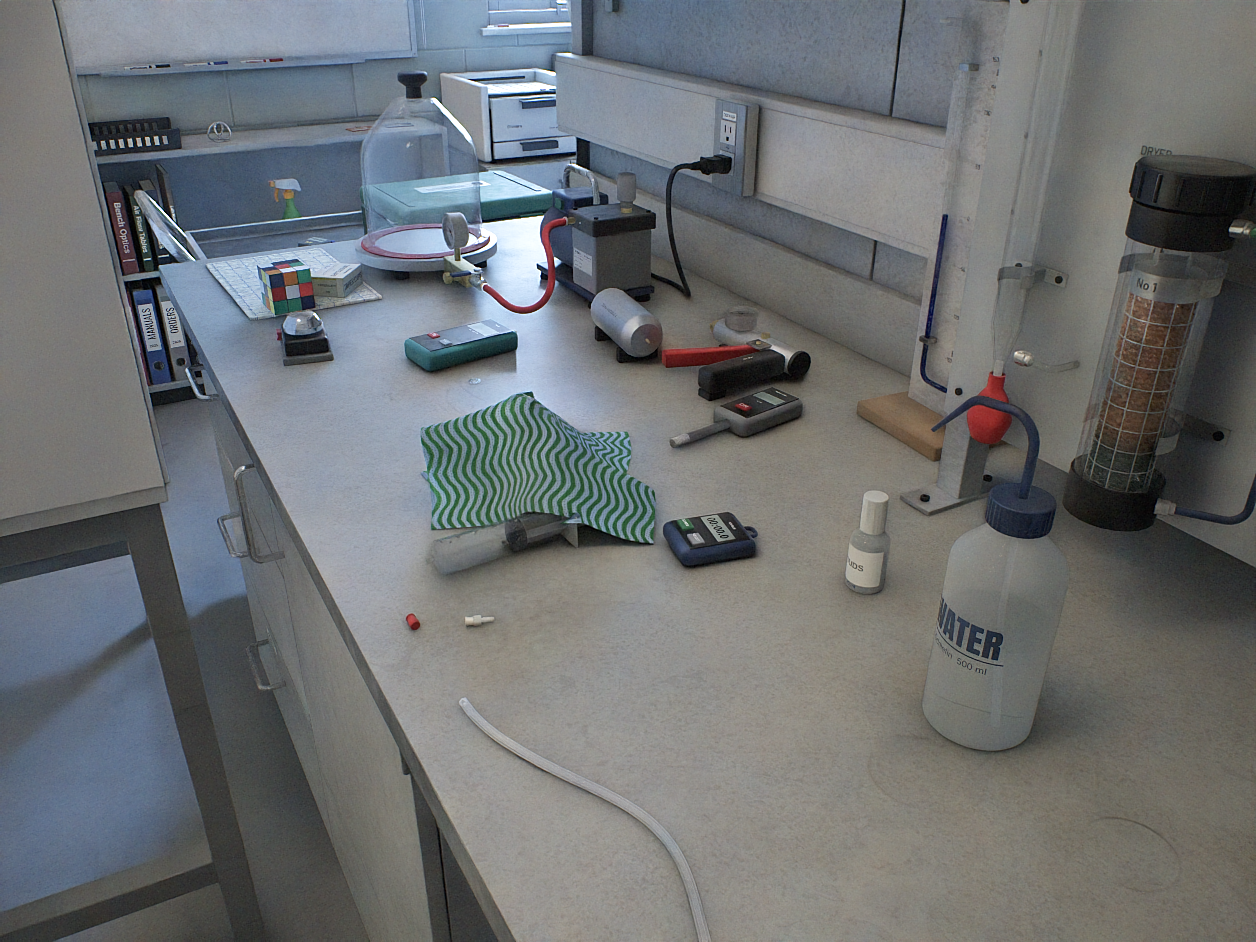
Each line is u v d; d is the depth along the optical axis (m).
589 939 0.534
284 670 1.620
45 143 0.950
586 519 0.866
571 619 0.784
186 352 3.275
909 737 0.671
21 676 2.101
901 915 0.548
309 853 1.703
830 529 0.906
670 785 0.632
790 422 1.104
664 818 0.608
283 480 0.980
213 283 1.530
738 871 0.574
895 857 0.583
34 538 1.114
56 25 0.916
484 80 3.535
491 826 0.601
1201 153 0.666
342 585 0.823
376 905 1.277
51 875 1.656
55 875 1.656
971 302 0.869
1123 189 0.721
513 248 1.708
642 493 0.905
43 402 1.045
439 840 0.914
